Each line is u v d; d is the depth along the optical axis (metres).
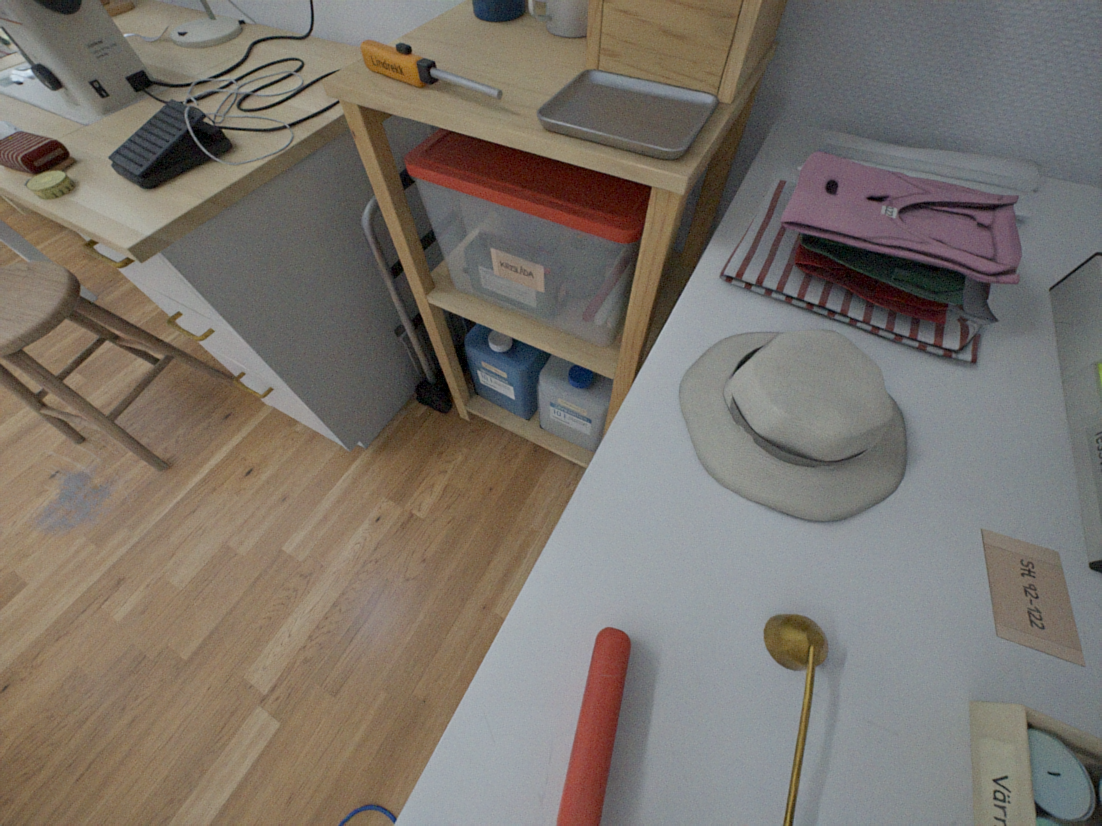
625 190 0.580
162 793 0.836
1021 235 0.481
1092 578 0.292
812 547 0.306
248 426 1.274
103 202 0.615
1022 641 0.272
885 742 0.248
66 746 0.878
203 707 0.909
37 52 0.685
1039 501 0.321
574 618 0.285
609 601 0.290
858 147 0.560
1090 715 0.252
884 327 0.396
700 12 0.436
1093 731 0.249
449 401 1.216
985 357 0.392
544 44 0.584
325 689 0.922
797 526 0.314
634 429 0.360
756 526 0.315
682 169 0.417
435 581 1.033
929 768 0.241
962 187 0.415
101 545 1.095
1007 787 0.219
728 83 0.469
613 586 0.295
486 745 0.251
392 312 1.076
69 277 0.969
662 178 0.422
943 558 0.301
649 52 0.482
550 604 0.290
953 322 0.396
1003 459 0.339
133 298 1.574
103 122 0.743
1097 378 0.347
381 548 1.077
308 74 0.830
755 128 0.677
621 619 0.284
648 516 0.320
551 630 0.282
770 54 0.557
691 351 0.403
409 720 0.890
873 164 0.562
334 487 1.166
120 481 1.188
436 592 1.020
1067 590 0.287
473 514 1.119
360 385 1.081
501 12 0.619
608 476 0.338
